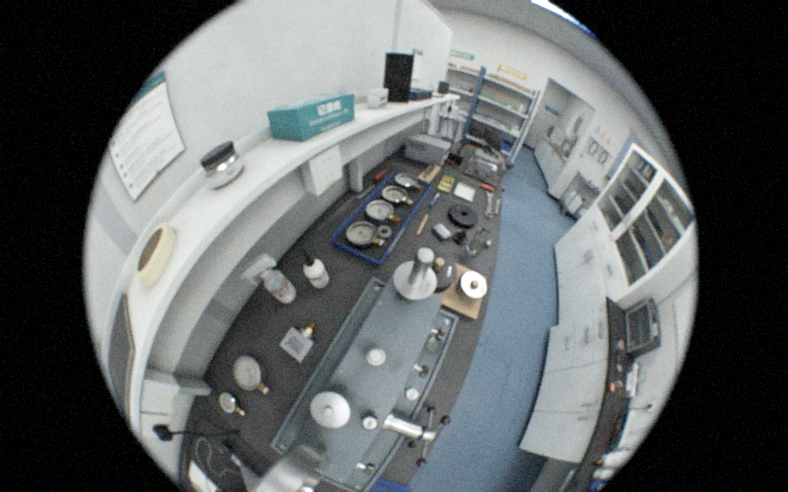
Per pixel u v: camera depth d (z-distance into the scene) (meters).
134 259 0.098
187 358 0.289
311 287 0.574
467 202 0.865
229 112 0.204
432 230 0.735
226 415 0.303
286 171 0.238
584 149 1.595
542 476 0.475
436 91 0.974
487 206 0.855
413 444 0.314
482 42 1.133
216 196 0.190
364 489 0.243
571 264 1.452
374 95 0.380
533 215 2.286
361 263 0.635
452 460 0.807
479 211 0.838
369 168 0.934
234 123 0.235
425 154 0.969
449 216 0.786
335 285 0.585
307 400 0.385
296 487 0.072
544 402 0.862
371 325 0.384
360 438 0.256
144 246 0.106
